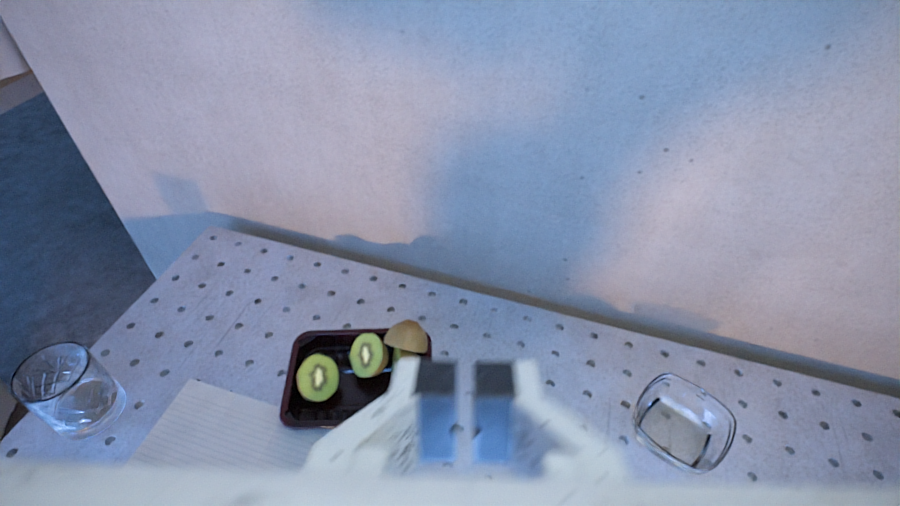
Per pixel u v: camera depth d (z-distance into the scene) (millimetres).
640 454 595
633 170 588
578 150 593
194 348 688
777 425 625
